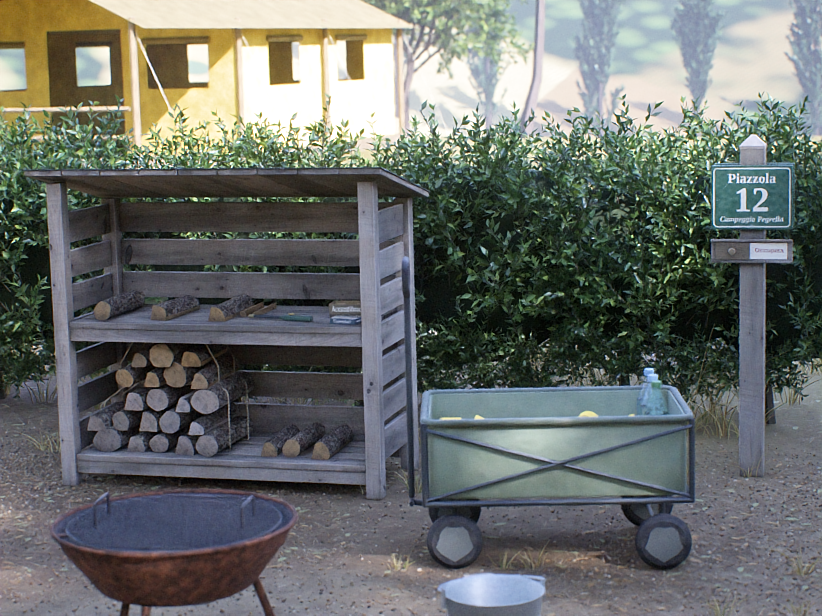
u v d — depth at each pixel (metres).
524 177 7.602
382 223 6.596
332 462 6.644
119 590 4.380
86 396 7.023
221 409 7.029
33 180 8.382
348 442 6.958
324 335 6.550
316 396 7.126
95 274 8.213
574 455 5.587
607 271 7.626
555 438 5.581
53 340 8.329
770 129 7.211
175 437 6.927
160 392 6.841
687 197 7.410
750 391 6.731
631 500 5.583
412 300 6.938
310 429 6.912
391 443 6.758
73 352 6.861
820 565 5.618
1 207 8.425
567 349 7.746
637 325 7.771
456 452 5.596
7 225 8.361
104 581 4.380
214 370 6.880
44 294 8.471
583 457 5.561
